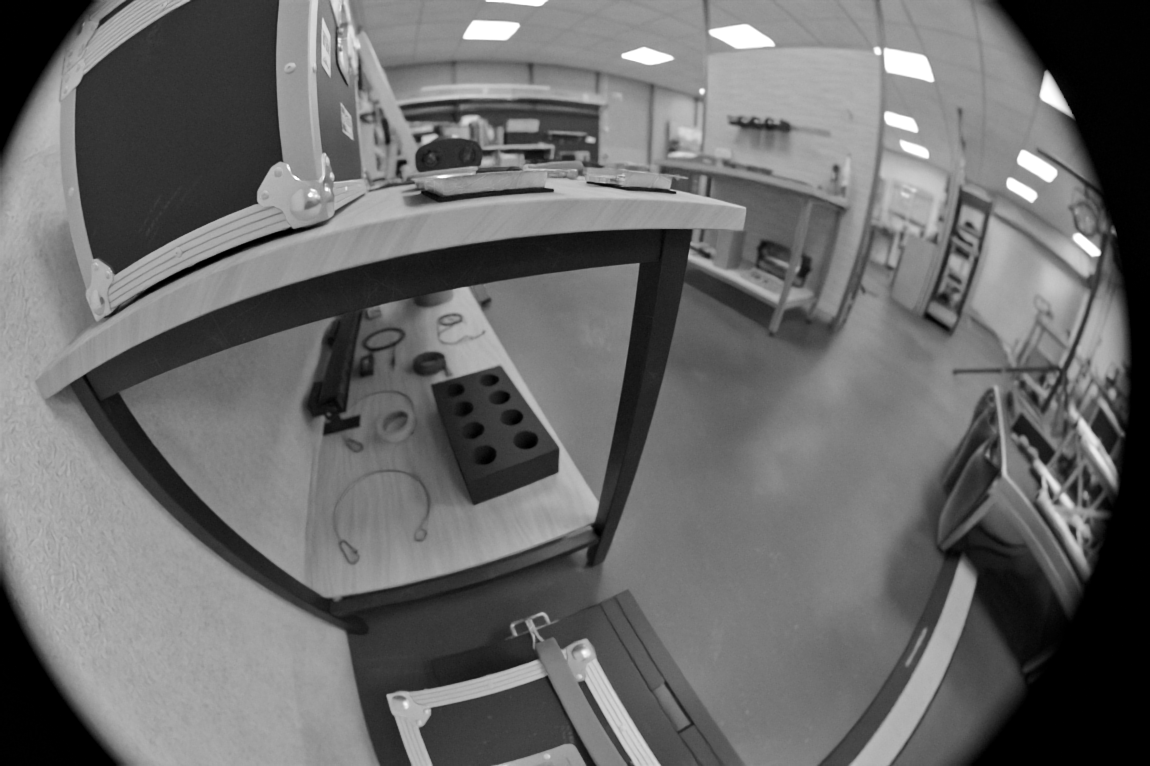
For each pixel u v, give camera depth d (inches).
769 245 73.64
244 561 10.88
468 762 6.37
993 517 15.87
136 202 3.24
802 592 22.25
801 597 21.83
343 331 41.93
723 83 69.08
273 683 8.75
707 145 86.88
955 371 50.54
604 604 21.24
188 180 4.05
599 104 176.59
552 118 182.78
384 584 19.42
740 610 22.51
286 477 22.77
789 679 15.23
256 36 2.88
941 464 29.38
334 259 6.05
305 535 22.33
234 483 15.00
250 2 2.06
